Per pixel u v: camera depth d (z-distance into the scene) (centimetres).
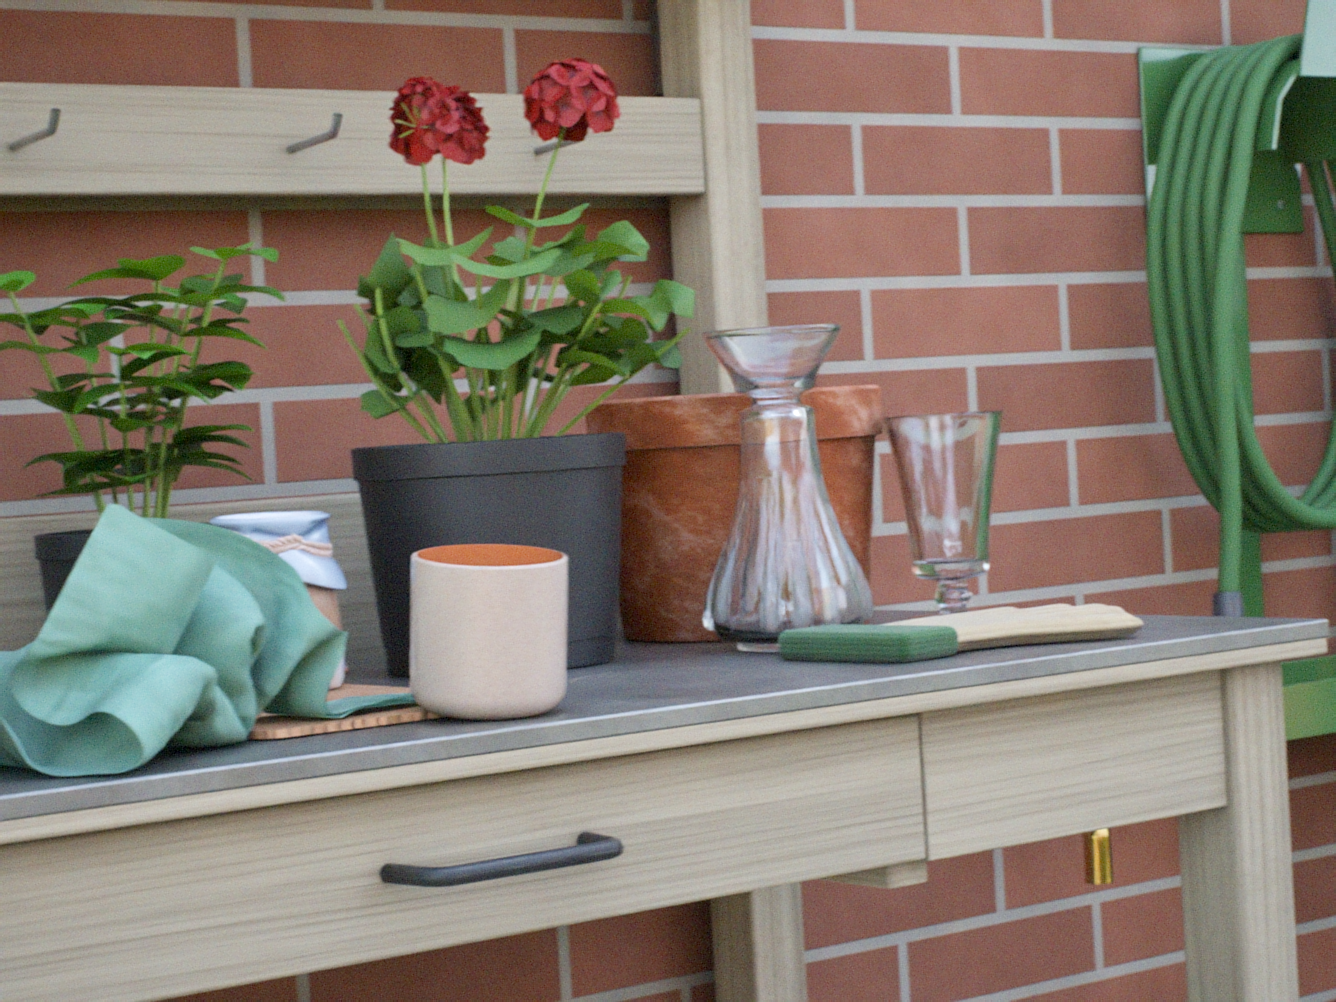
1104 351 256.6
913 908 242.5
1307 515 256.7
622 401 199.3
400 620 184.2
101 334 184.6
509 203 219.1
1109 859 239.4
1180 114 257.5
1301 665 270.4
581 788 156.1
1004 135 249.7
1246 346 266.9
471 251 180.2
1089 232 255.6
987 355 248.2
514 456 180.5
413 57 214.2
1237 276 266.3
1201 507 263.8
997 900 248.2
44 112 189.9
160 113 194.9
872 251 240.6
